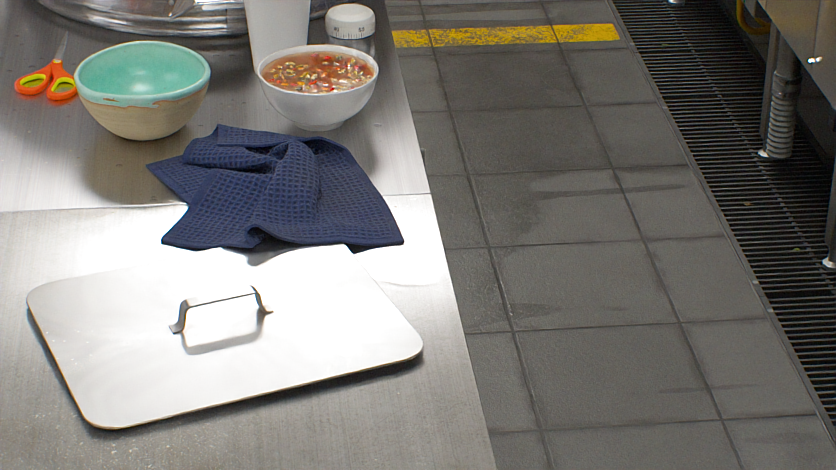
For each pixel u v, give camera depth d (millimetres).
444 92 4122
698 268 3463
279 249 1882
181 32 2349
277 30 2213
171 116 2071
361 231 1919
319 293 1808
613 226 3599
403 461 1586
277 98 2094
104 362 1696
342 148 2058
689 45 4373
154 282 1822
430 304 1810
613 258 3491
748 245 3553
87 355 1706
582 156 3858
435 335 1761
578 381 3127
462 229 3579
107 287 1812
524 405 3063
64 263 1868
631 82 4184
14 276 1844
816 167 3836
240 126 2147
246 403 1658
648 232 3580
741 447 2970
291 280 1829
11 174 2034
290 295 1804
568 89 4146
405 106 2201
